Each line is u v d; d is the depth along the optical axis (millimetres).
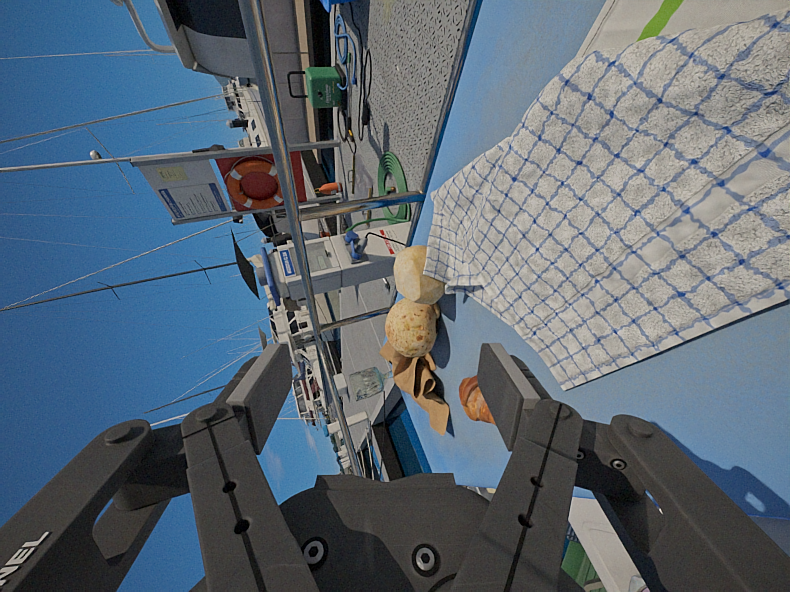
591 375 281
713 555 52
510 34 274
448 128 397
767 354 172
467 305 466
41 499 59
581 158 229
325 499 60
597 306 257
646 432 74
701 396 207
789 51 127
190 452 69
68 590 54
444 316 551
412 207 1889
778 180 146
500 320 397
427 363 690
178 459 75
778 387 171
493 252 346
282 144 451
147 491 75
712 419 205
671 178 184
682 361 212
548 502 54
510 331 383
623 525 73
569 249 261
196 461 67
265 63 361
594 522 548
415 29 1380
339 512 58
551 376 336
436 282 466
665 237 195
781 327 164
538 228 279
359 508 59
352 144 2721
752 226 158
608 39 203
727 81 146
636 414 254
